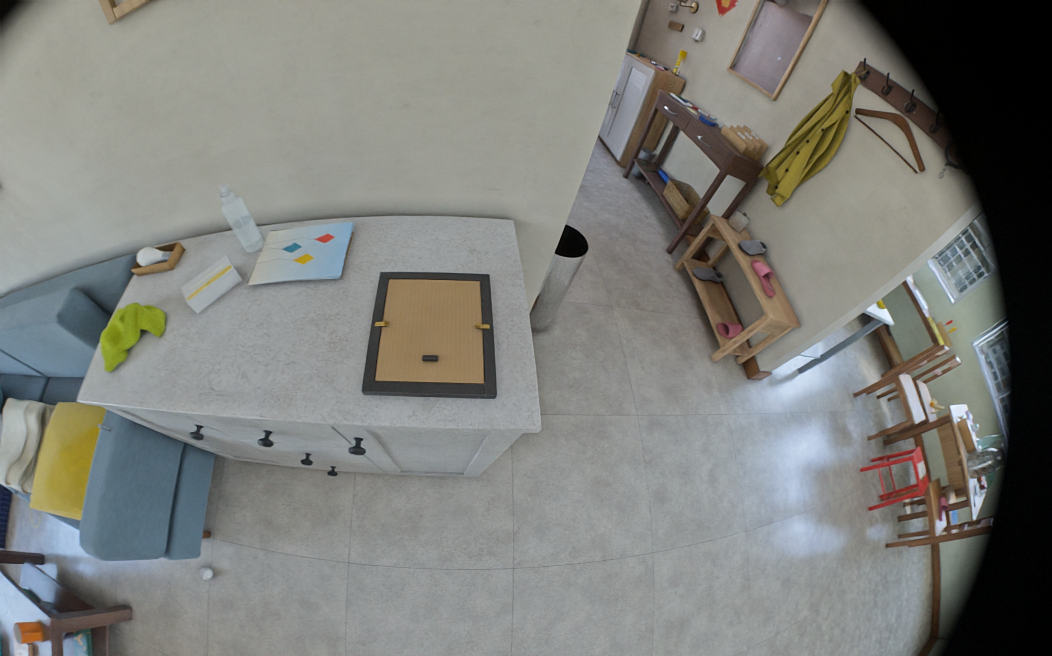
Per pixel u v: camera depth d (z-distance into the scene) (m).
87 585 0.847
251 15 0.246
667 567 0.989
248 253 0.609
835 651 0.622
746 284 1.312
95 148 0.359
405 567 1.023
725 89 1.038
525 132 0.467
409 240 0.612
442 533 1.075
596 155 2.223
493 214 0.654
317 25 0.285
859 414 1.234
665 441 1.208
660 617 0.906
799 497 1.051
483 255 0.596
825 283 0.798
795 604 0.819
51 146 0.297
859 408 1.255
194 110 0.372
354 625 0.929
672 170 1.790
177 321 0.537
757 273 1.064
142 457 0.682
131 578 0.907
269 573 0.990
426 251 0.599
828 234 0.728
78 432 0.654
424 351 0.488
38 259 0.579
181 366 0.494
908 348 1.195
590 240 1.706
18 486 0.553
